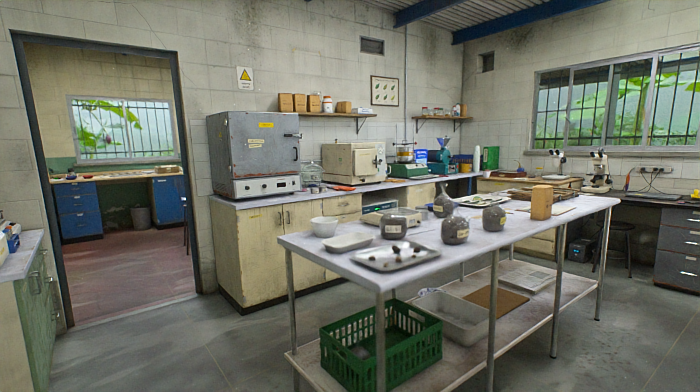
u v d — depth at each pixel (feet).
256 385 6.410
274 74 10.742
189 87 9.357
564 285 8.164
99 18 8.068
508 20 13.562
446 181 16.604
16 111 7.448
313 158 11.947
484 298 7.511
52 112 16.502
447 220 4.764
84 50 16.913
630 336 7.688
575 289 7.944
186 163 9.833
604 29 11.868
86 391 6.427
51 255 8.087
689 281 9.456
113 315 9.229
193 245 10.213
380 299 3.749
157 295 10.352
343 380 4.958
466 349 5.799
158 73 18.847
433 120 15.478
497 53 14.845
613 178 12.172
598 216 12.668
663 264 9.825
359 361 4.570
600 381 6.324
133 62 18.125
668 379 6.360
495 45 14.872
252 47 10.234
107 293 10.611
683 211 9.364
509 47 14.418
